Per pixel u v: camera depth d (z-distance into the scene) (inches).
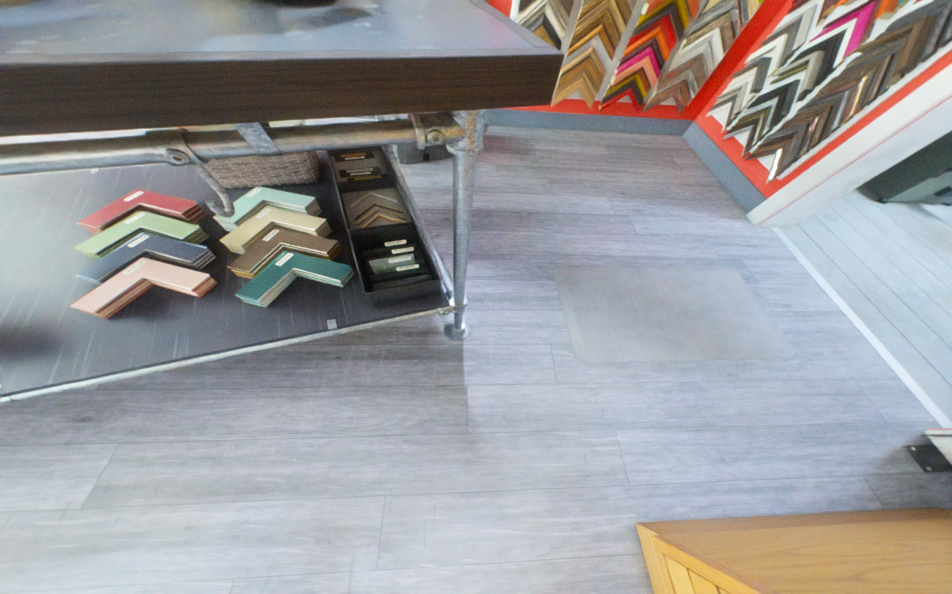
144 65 6.73
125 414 30.85
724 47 57.26
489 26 10.05
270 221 32.57
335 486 28.57
